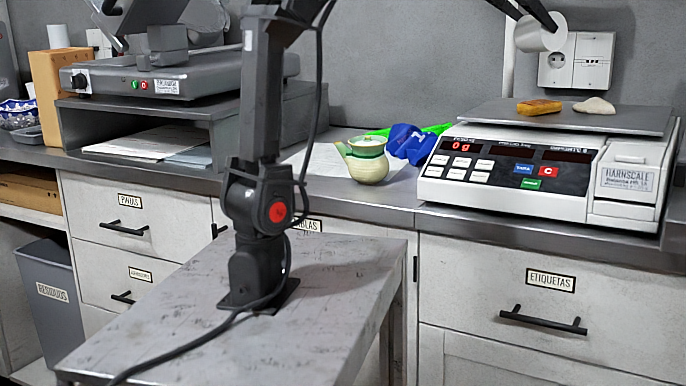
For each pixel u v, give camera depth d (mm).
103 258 1596
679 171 964
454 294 1116
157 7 1403
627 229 938
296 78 1805
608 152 979
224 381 654
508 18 1318
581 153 1027
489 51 1510
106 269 1603
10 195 1809
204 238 1392
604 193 938
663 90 1350
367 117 1727
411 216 1091
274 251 804
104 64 1492
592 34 1349
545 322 999
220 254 970
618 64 1378
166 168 1393
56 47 2103
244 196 784
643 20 1330
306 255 957
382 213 1119
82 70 1468
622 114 1153
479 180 1041
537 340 1062
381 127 1714
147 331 755
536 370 1079
